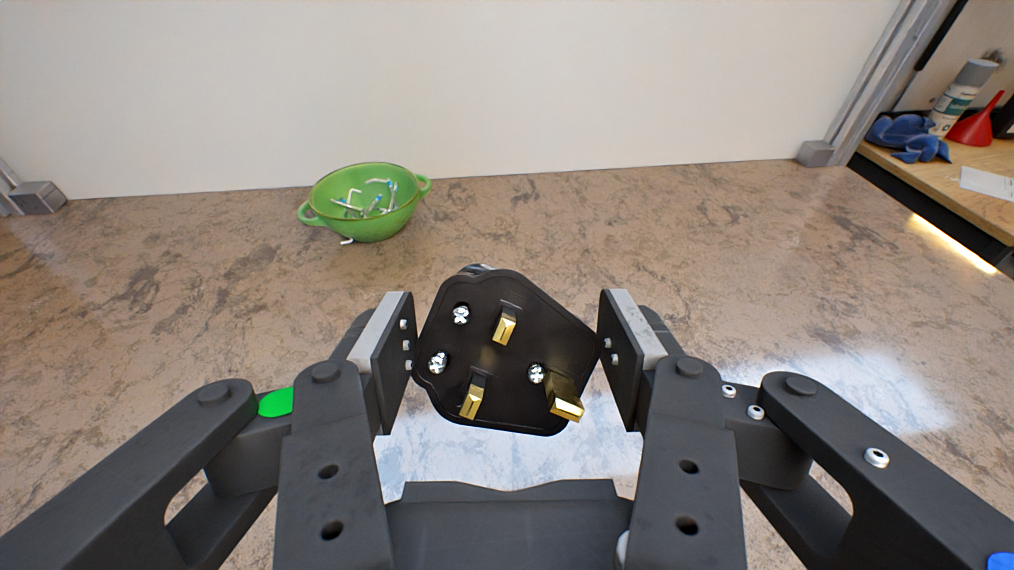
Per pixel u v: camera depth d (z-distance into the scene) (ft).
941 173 3.553
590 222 2.087
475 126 2.195
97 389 1.376
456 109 2.121
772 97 2.306
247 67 1.869
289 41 1.822
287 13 1.752
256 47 1.821
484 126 2.201
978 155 3.803
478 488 0.199
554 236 2.001
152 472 0.202
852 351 1.525
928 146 3.649
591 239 1.987
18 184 2.055
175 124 1.993
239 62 1.851
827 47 2.155
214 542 0.235
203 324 1.581
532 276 1.796
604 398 1.374
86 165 2.068
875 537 0.193
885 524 0.188
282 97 1.973
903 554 0.181
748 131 2.433
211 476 0.253
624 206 2.194
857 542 0.202
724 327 1.601
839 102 2.382
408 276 1.786
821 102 2.367
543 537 0.173
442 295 0.401
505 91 2.092
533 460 1.224
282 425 0.252
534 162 2.386
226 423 0.236
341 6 1.760
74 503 0.186
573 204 2.202
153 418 1.304
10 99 1.832
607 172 2.451
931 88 4.108
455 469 1.202
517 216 2.117
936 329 1.606
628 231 2.037
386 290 1.724
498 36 1.917
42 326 1.565
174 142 2.049
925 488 0.189
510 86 2.078
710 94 2.246
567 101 2.168
